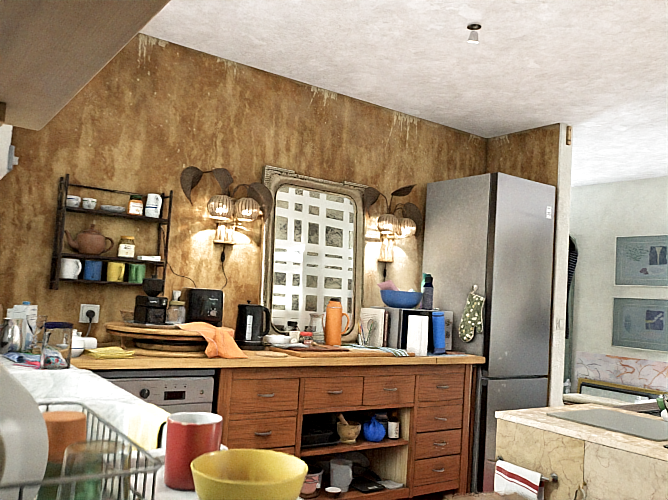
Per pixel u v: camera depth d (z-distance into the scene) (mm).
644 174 5635
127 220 3136
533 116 4150
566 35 2896
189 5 2845
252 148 3565
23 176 2859
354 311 3881
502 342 3791
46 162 2918
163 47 3265
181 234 3303
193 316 2895
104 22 395
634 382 5663
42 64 481
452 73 3471
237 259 3494
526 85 3581
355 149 4008
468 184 3996
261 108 3605
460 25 2865
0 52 461
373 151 4097
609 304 5977
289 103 3719
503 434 1986
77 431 750
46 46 443
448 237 4097
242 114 3532
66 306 2957
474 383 3752
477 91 3737
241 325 3182
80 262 2999
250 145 3558
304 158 3774
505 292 3817
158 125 3241
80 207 3004
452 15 2771
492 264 3770
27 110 619
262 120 3608
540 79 3473
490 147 4736
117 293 3099
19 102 592
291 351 3047
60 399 1373
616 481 1668
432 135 4422
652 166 5315
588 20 2733
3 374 564
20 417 565
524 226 3940
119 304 3104
